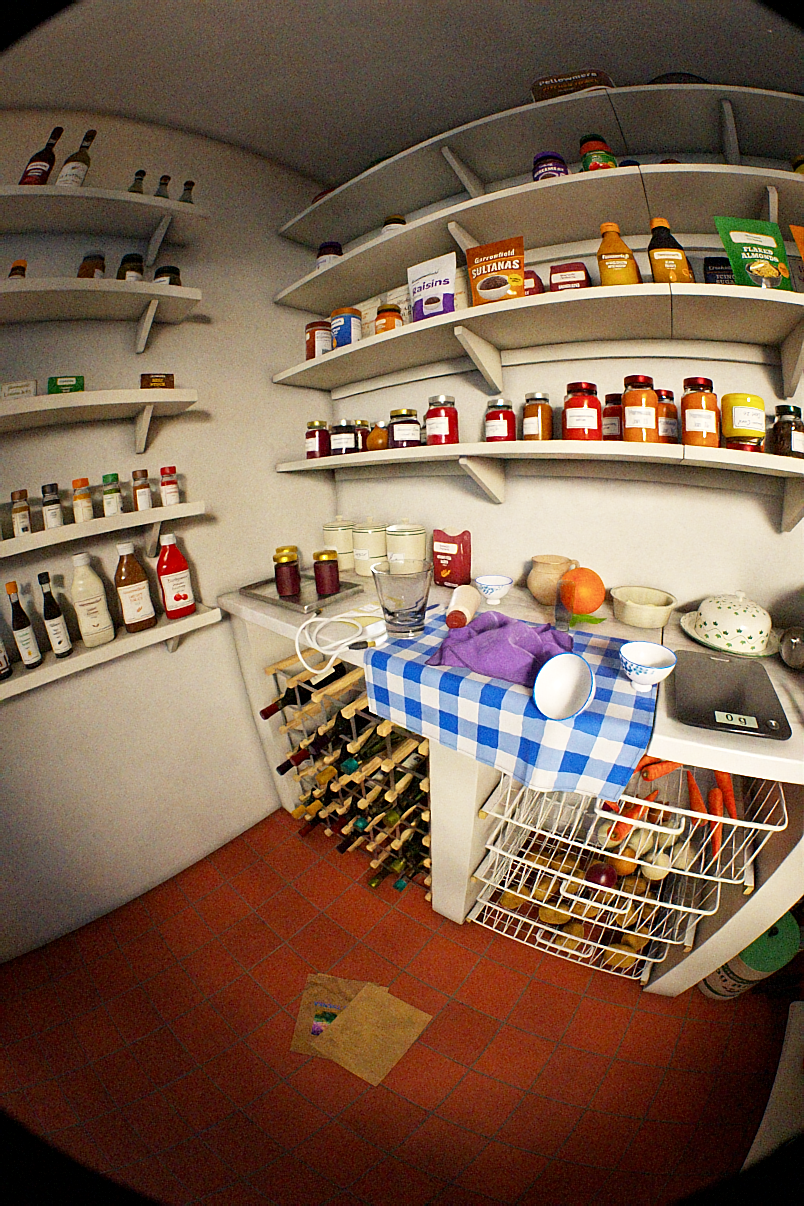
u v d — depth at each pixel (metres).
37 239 0.311
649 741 0.386
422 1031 0.465
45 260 0.359
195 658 0.935
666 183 0.324
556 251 0.643
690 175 0.277
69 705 0.633
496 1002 0.532
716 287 0.348
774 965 0.264
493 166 0.572
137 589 0.701
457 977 0.617
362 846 1.077
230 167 0.607
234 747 1.058
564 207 0.485
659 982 0.429
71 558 0.628
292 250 0.906
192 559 0.899
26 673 0.483
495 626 0.631
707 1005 0.335
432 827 0.710
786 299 0.281
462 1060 0.378
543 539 0.904
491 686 0.508
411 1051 0.408
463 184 0.660
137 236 0.512
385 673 0.608
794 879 0.263
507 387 0.851
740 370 0.520
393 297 0.842
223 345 0.837
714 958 0.346
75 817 0.607
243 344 0.886
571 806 0.986
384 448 0.921
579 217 0.510
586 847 0.507
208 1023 0.395
